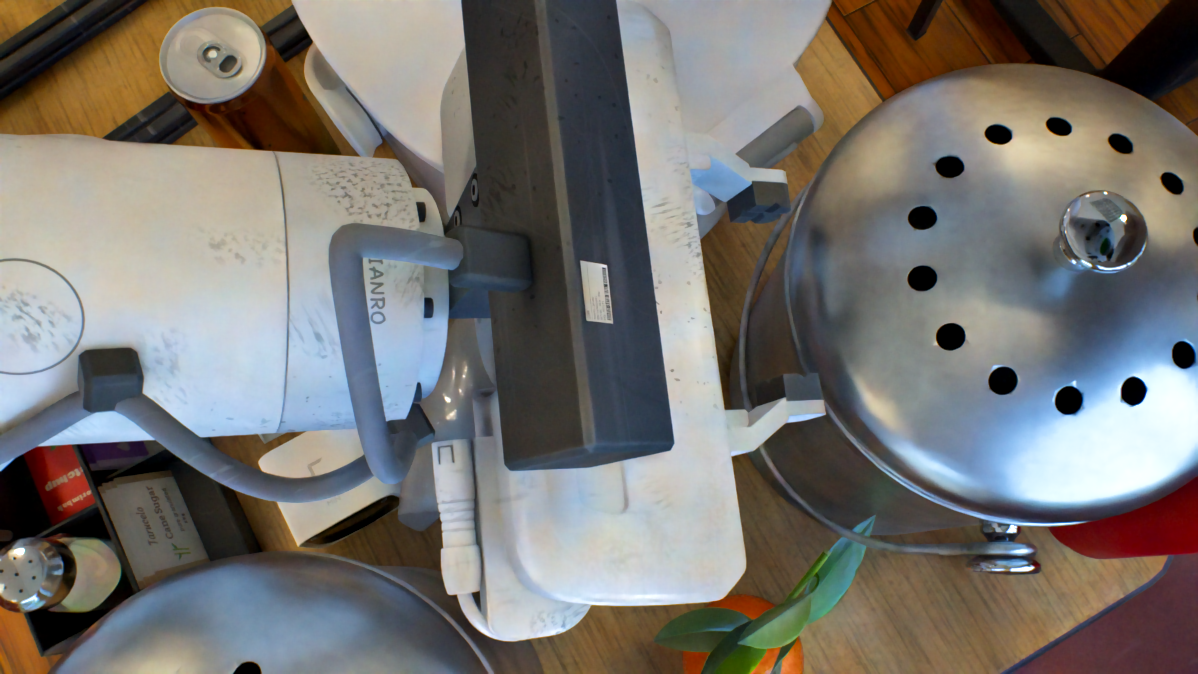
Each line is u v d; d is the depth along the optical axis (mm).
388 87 390
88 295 215
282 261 233
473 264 193
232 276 227
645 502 281
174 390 230
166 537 539
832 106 630
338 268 178
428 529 565
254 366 234
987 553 373
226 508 545
